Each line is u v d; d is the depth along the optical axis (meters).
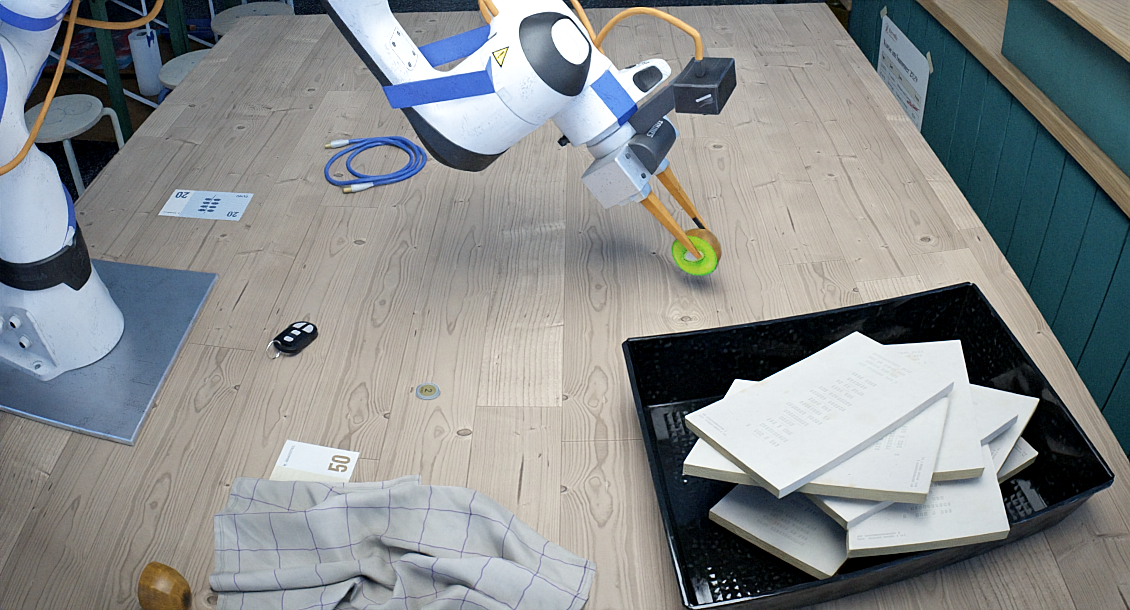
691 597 0.519
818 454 0.574
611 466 0.706
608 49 1.644
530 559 0.580
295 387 0.793
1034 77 1.232
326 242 1.051
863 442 0.579
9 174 0.680
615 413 0.773
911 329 0.804
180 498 0.623
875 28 2.015
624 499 0.666
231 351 0.836
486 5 0.859
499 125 0.811
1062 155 1.130
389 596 0.550
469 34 0.870
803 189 1.155
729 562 0.587
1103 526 0.538
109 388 0.737
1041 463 0.612
